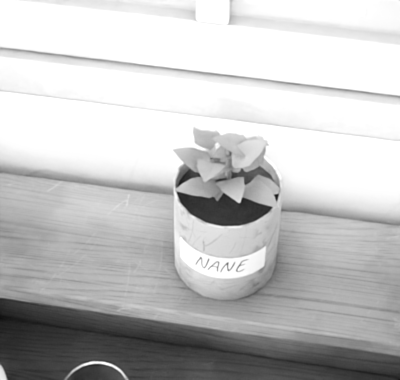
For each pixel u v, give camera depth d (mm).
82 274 970
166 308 948
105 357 1170
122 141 1005
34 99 993
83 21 930
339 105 941
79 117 991
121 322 1170
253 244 900
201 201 907
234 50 926
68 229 1002
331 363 1161
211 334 1158
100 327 1184
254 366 1164
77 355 1171
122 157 1022
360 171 983
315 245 992
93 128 999
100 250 987
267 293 958
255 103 956
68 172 1051
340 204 1020
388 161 967
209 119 978
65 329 1192
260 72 940
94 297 954
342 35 902
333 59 915
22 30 949
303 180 1004
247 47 921
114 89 971
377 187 995
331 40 901
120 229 1003
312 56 917
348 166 980
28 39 956
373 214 1023
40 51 965
